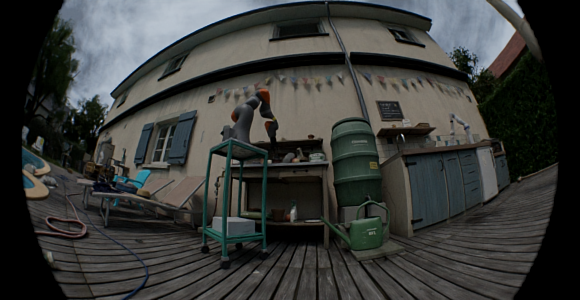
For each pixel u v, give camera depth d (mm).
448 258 401
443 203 1027
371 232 976
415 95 2176
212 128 2546
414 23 2921
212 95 2831
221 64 3251
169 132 2970
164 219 1732
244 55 3212
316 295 510
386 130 1845
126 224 855
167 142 2892
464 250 359
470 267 201
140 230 892
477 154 1042
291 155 1632
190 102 2945
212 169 2259
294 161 1606
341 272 696
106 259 229
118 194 801
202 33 3769
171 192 1766
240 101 2654
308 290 530
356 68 2558
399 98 2203
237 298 425
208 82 3027
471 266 201
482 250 231
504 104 871
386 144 1950
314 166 1508
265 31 3552
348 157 1445
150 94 3672
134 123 3338
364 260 813
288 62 2704
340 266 793
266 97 1613
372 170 1346
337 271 718
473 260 225
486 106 1478
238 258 941
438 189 1094
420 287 308
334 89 2439
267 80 2644
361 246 954
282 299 455
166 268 492
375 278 534
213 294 414
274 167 1586
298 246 1347
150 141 2825
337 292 498
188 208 2082
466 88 2022
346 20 3338
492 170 862
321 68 2661
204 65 3421
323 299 440
